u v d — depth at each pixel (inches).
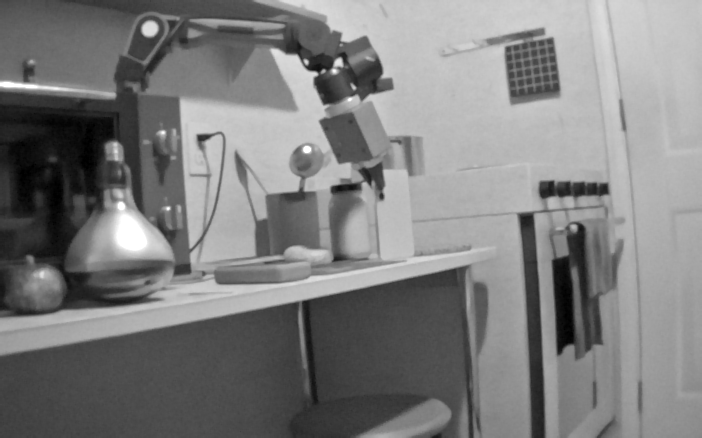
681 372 68.63
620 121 71.39
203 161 58.70
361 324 63.13
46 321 22.58
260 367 62.71
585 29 73.47
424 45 85.71
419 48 86.15
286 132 68.50
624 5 70.62
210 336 58.04
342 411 49.84
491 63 80.53
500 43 79.65
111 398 48.94
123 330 24.67
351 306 63.72
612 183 72.06
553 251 55.99
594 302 61.48
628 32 70.60
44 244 38.40
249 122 64.21
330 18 76.13
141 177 33.54
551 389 53.90
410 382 60.27
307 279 35.37
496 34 79.95
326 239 65.13
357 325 63.39
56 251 37.57
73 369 46.49
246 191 63.22
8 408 41.59
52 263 28.76
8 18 43.67
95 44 50.19
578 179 64.49
